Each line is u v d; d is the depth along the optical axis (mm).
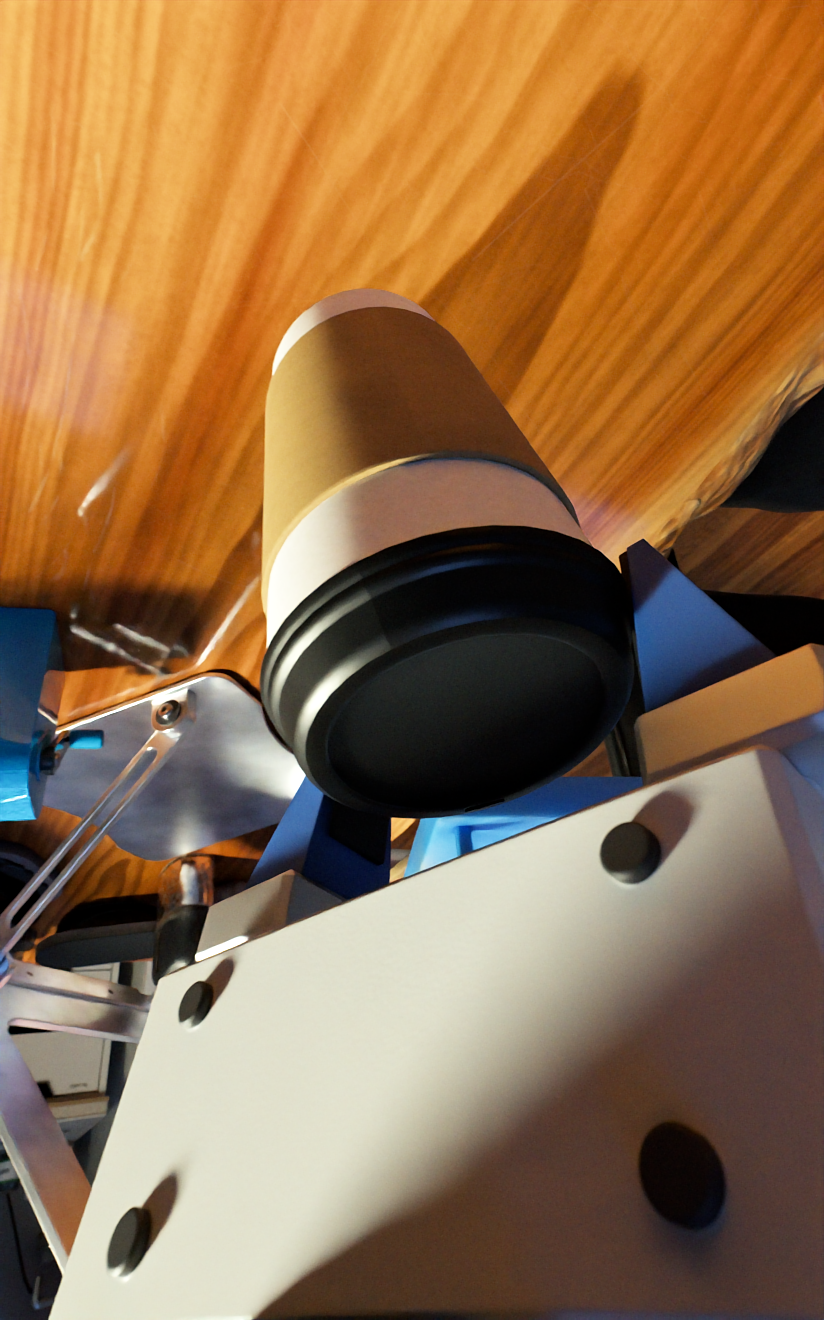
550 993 76
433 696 123
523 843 89
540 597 111
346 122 285
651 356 380
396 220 312
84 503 400
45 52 261
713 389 402
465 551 110
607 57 283
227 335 339
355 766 134
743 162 318
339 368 149
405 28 268
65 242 303
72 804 631
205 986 115
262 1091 97
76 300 320
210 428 375
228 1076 103
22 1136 404
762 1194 57
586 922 78
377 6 262
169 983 125
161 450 381
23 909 737
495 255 329
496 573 110
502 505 119
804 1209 55
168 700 527
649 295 355
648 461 434
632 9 274
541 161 304
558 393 388
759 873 69
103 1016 569
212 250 311
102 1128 2106
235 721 570
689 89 295
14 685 423
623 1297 59
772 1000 63
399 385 140
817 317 379
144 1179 103
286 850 148
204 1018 113
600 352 374
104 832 508
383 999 91
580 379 384
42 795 447
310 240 313
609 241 333
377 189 303
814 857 68
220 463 392
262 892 138
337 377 147
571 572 116
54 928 850
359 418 135
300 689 118
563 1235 64
